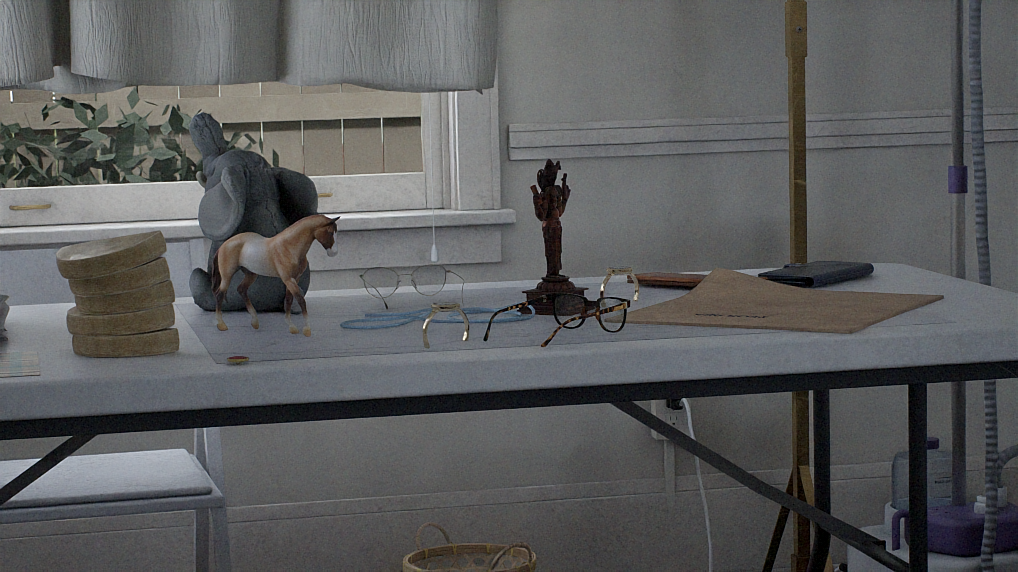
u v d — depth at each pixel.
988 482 4.281
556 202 3.134
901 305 3.099
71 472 3.674
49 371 2.729
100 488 3.541
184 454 3.804
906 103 4.698
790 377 2.913
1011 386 4.811
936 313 3.047
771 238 4.666
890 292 3.283
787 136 4.630
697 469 4.491
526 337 2.911
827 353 2.862
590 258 4.589
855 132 4.660
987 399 4.292
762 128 4.617
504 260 4.552
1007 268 4.782
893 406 4.759
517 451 4.597
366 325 3.063
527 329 2.985
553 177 3.124
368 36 4.019
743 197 4.644
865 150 4.690
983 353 2.906
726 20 4.599
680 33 4.582
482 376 2.770
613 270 3.196
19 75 3.875
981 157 4.287
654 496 4.654
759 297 3.223
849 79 4.667
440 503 4.565
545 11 4.519
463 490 4.581
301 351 2.837
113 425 2.737
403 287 3.493
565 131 4.532
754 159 4.641
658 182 4.603
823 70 4.653
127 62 3.920
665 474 4.657
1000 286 4.783
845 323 2.936
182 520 4.458
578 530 4.627
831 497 4.736
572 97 4.548
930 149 4.719
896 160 4.706
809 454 4.730
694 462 4.679
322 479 4.518
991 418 4.286
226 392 2.706
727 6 4.597
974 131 4.287
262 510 4.490
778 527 4.477
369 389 2.742
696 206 4.625
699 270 4.640
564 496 4.618
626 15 4.555
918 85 4.700
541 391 2.845
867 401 4.746
